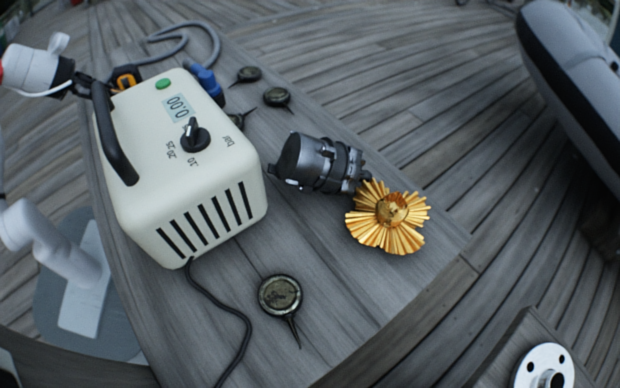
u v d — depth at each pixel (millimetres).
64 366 140
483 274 997
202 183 274
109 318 588
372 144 1381
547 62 931
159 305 331
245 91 597
